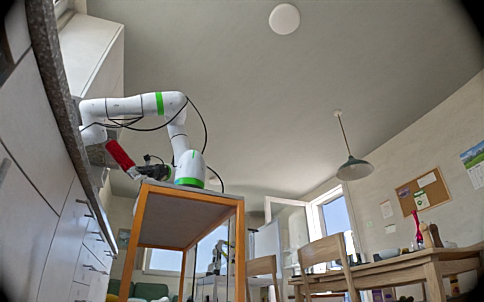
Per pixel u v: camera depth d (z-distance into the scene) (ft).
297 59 6.750
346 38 6.124
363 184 10.865
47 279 1.821
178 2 5.405
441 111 7.895
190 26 5.937
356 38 6.104
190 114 8.766
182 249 5.576
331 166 11.917
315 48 6.429
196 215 3.544
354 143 10.215
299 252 4.554
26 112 1.177
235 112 8.654
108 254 5.027
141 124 9.268
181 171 3.343
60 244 2.078
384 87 7.508
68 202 2.147
